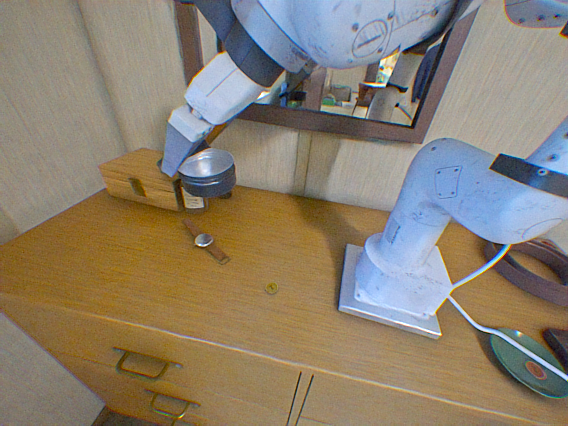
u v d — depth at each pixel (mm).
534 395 336
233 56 204
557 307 469
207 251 504
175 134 209
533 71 479
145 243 506
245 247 525
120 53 603
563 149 179
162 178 565
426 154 306
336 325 394
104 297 396
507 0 237
